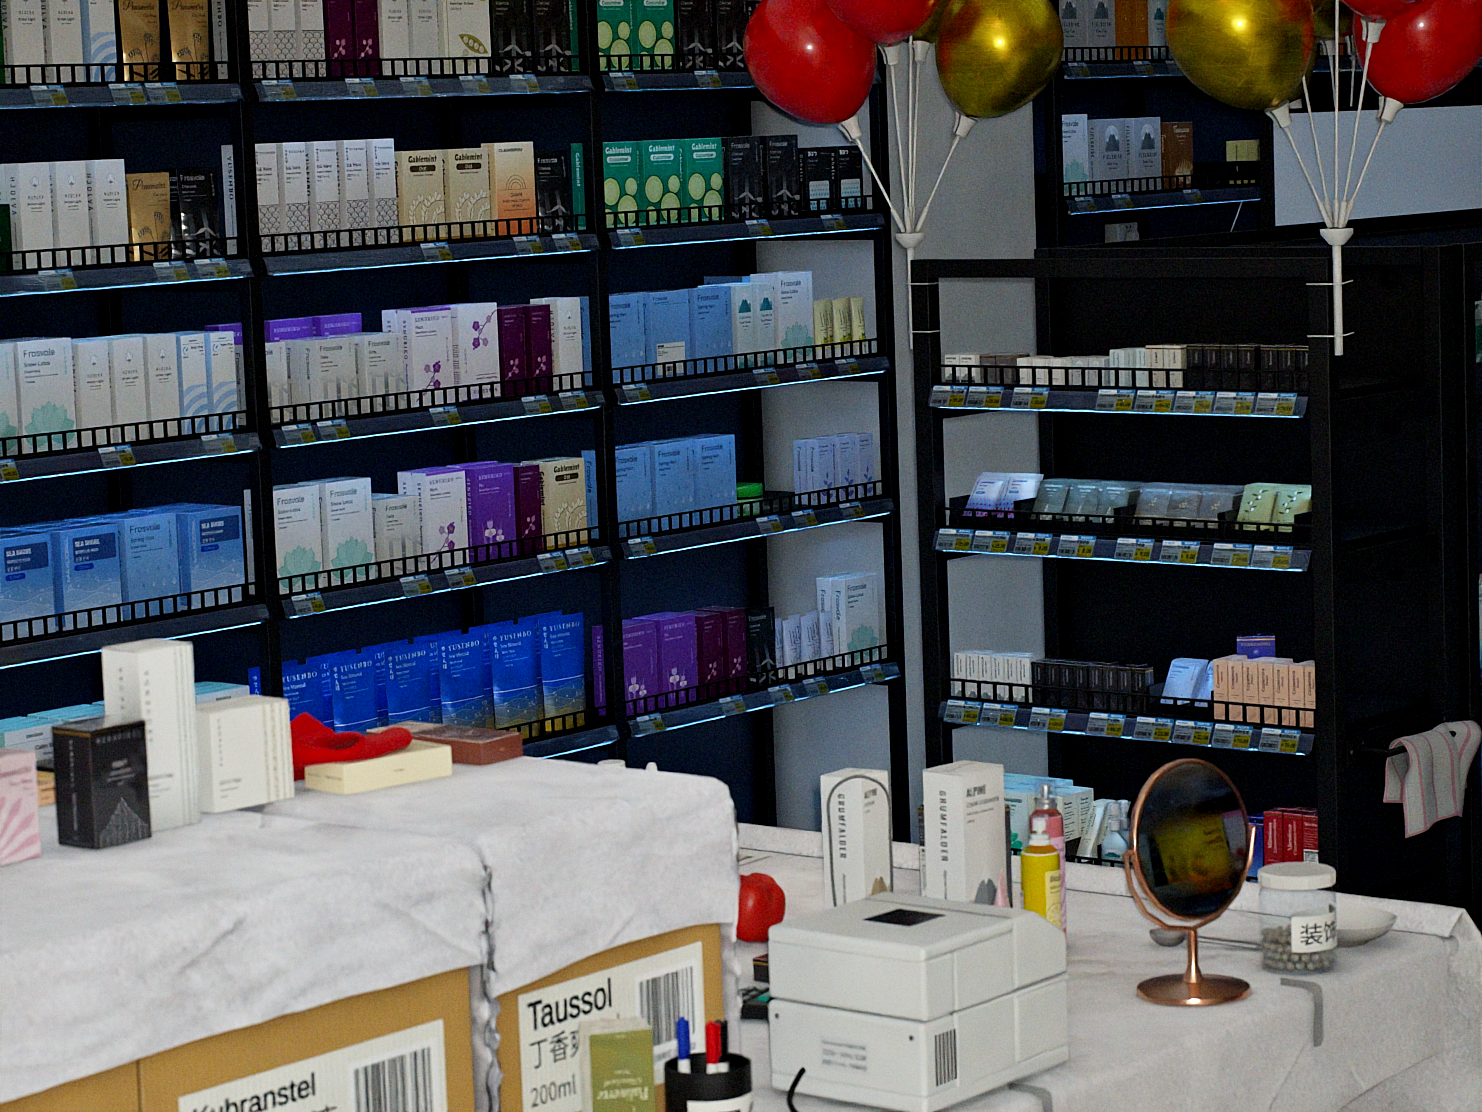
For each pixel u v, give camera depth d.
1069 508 6.110
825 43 6.082
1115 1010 3.862
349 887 3.051
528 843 3.217
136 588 6.263
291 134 6.983
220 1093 2.961
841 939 3.507
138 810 3.198
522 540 6.958
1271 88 5.524
